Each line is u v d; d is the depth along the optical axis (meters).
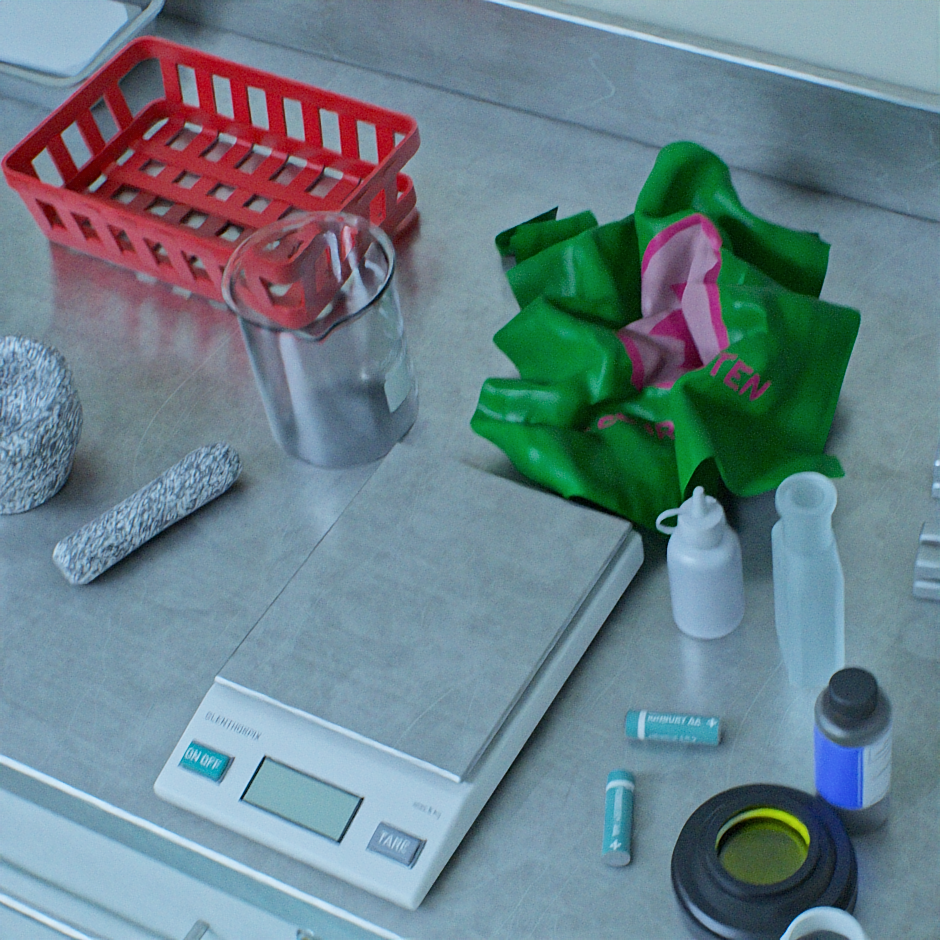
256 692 1.083
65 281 1.368
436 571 1.124
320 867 1.045
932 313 1.270
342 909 1.038
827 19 1.270
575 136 1.413
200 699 1.133
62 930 1.181
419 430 1.248
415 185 1.396
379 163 1.379
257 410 1.273
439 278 1.334
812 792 1.056
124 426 1.275
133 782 1.101
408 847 1.027
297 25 1.488
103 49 1.478
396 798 1.046
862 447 1.204
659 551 1.169
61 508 1.236
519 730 1.071
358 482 1.226
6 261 1.387
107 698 1.140
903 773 1.058
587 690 1.111
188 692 1.137
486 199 1.380
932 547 1.118
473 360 1.282
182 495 1.202
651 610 1.142
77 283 1.366
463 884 1.041
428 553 1.133
